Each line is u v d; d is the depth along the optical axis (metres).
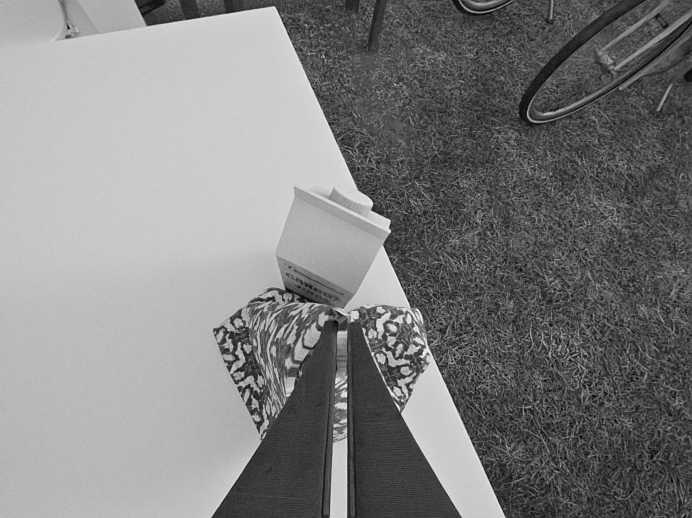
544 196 1.530
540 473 1.146
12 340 0.331
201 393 0.334
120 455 0.310
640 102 1.806
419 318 0.373
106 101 0.432
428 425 0.348
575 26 1.950
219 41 0.486
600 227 1.505
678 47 1.530
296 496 0.062
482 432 1.168
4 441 0.304
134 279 0.363
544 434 1.188
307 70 1.610
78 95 0.430
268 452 0.070
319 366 0.095
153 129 0.426
